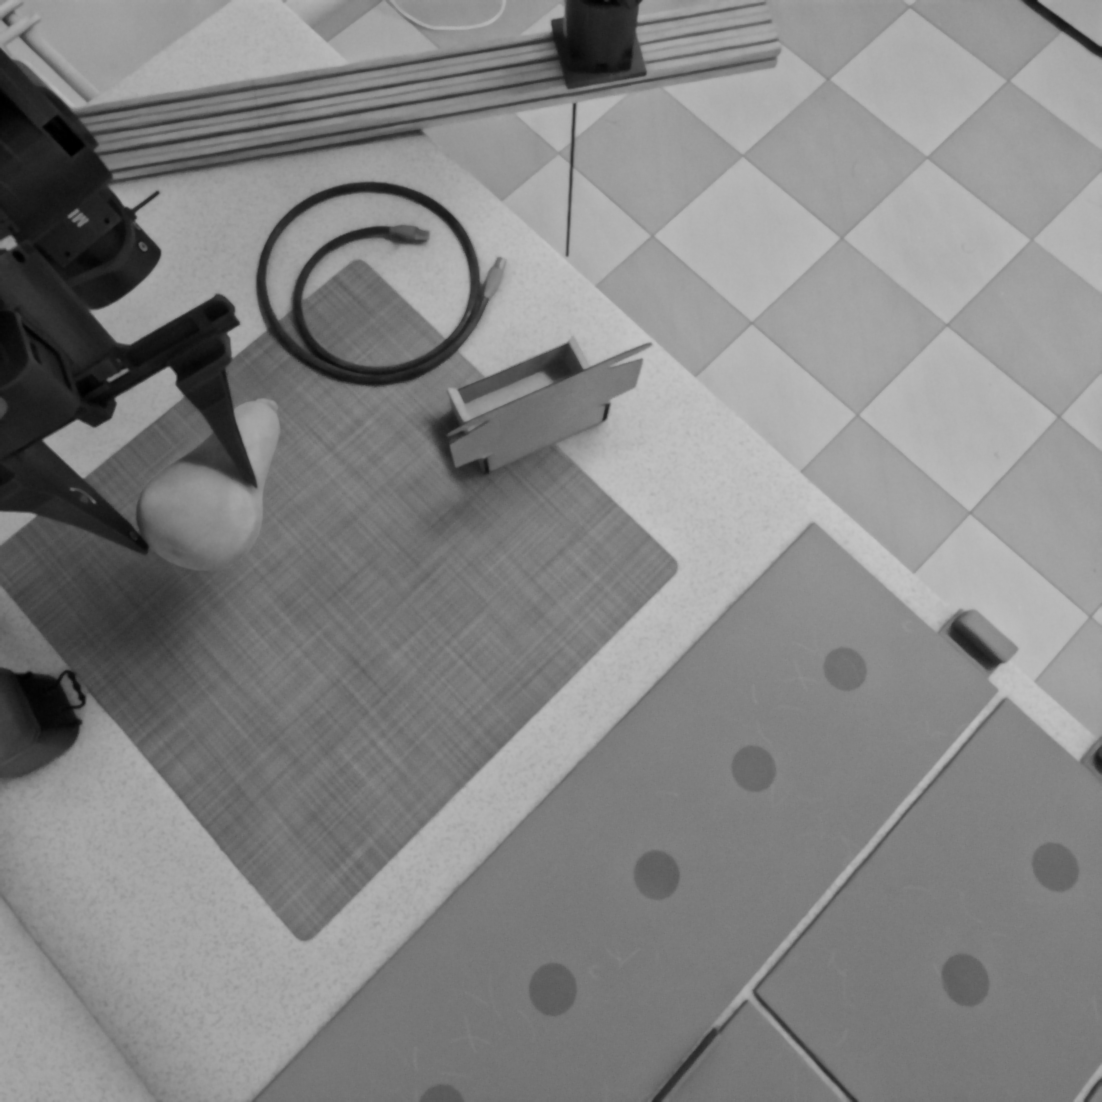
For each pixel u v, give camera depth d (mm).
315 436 567
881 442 1545
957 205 1676
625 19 574
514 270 603
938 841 502
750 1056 471
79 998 479
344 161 624
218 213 611
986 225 1665
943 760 519
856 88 1745
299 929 489
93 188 387
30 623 534
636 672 530
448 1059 469
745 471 566
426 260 604
